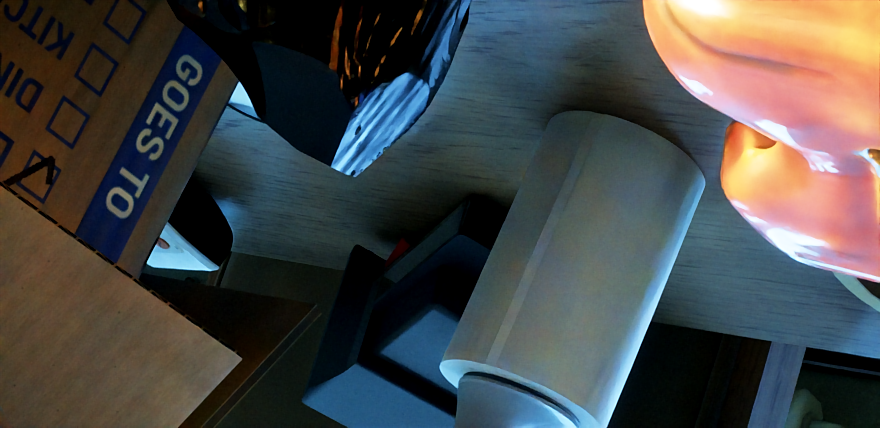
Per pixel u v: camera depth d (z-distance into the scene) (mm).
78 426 496
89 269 472
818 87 276
